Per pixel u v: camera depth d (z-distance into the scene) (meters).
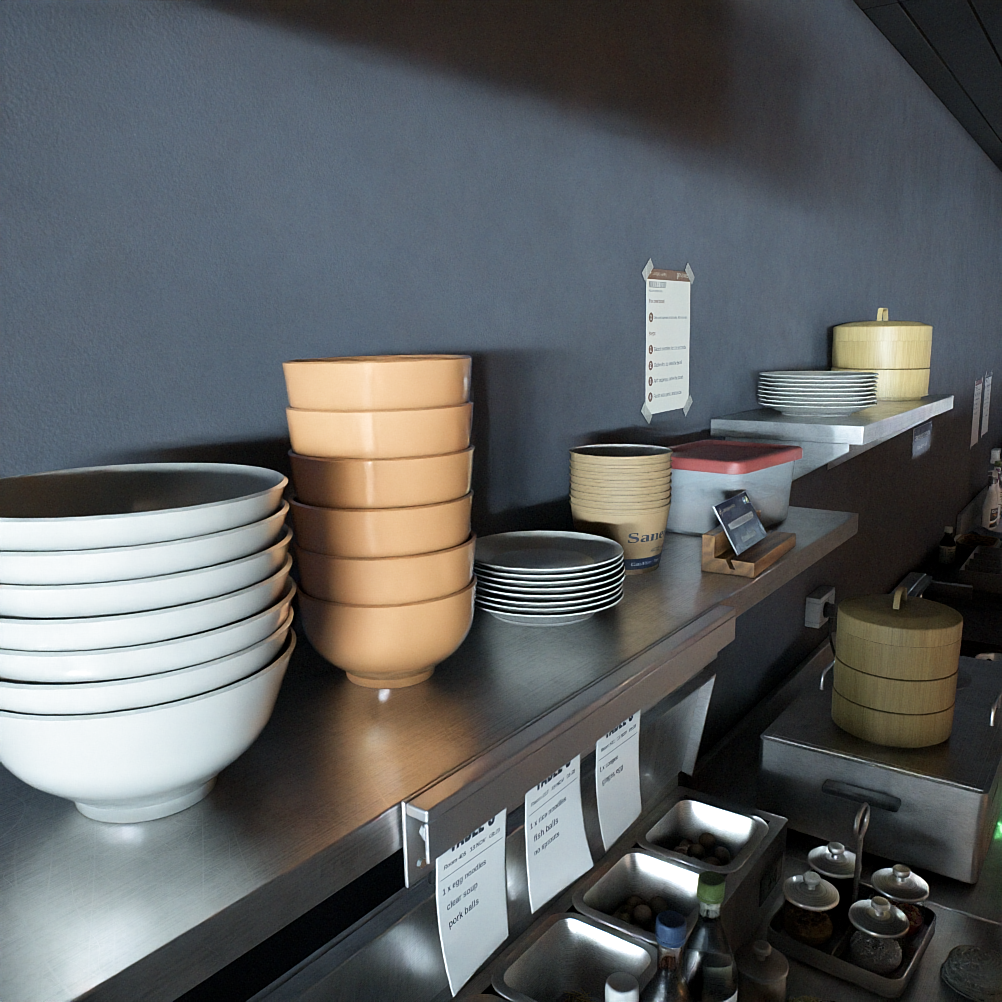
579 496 0.960
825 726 1.523
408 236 0.841
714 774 1.601
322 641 0.630
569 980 1.105
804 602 2.021
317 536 0.611
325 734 0.580
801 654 2.045
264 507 0.457
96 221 0.592
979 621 2.653
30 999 0.341
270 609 0.463
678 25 1.245
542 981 1.071
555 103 1.017
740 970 1.088
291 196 0.724
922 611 1.437
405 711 0.615
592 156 1.093
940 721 1.419
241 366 0.701
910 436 2.802
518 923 1.073
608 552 0.834
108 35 0.583
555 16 0.999
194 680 0.427
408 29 0.812
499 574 0.767
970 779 1.325
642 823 1.326
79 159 0.577
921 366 1.782
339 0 0.742
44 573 0.394
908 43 2.186
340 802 0.494
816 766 1.439
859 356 1.797
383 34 0.787
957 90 2.611
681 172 1.296
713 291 1.431
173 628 0.417
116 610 0.405
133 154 0.608
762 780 1.502
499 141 0.939
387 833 0.487
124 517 0.395
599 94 1.092
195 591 0.422
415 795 0.497
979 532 3.757
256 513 0.451
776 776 1.485
